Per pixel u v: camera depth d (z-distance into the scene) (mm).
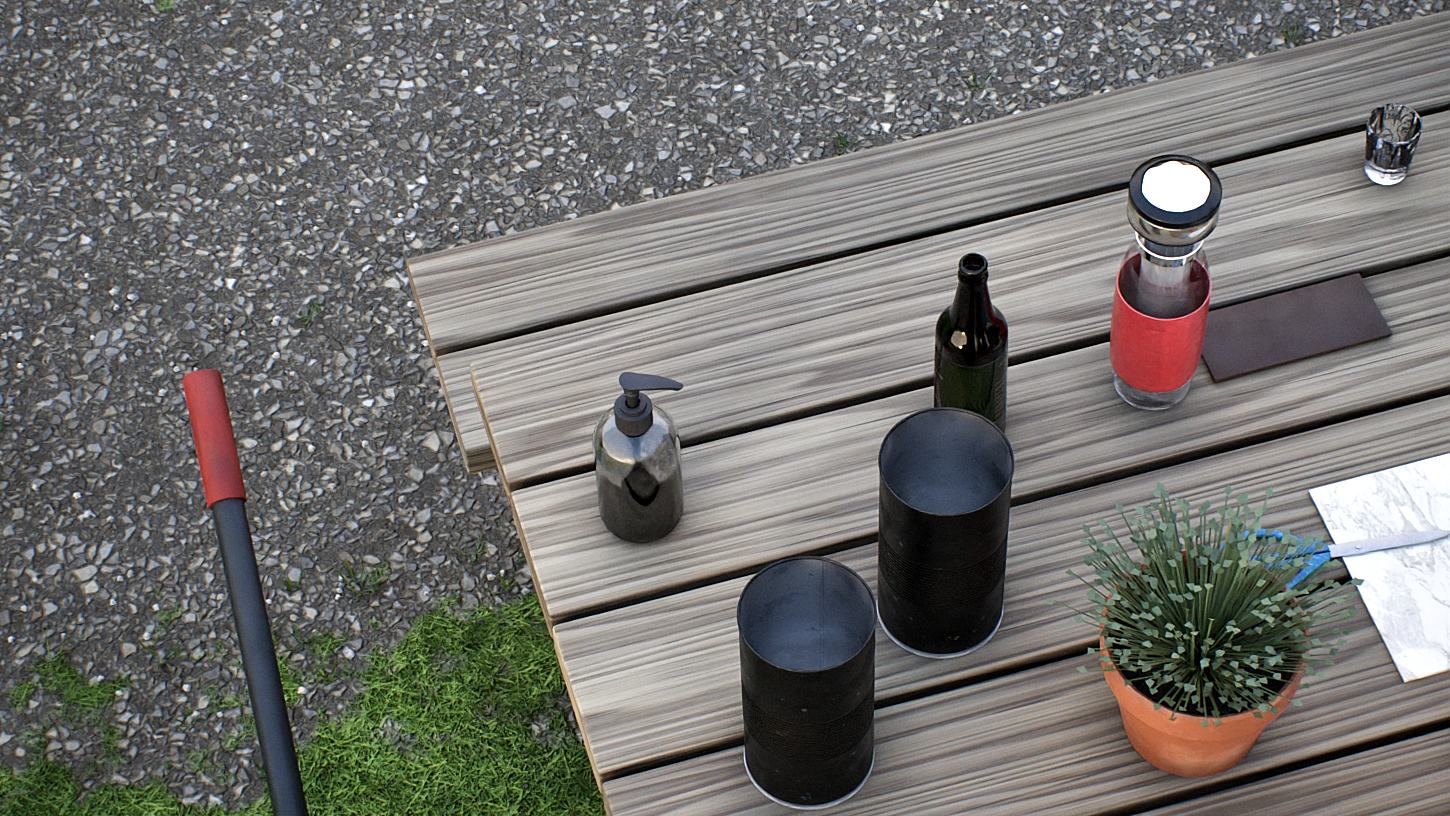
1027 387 2730
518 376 2749
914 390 2748
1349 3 4020
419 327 3741
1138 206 2518
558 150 3902
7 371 3716
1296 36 3988
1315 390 2721
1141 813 2478
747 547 2637
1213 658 2418
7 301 3779
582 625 2595
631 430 2545
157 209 3860
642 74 3975
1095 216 2842
